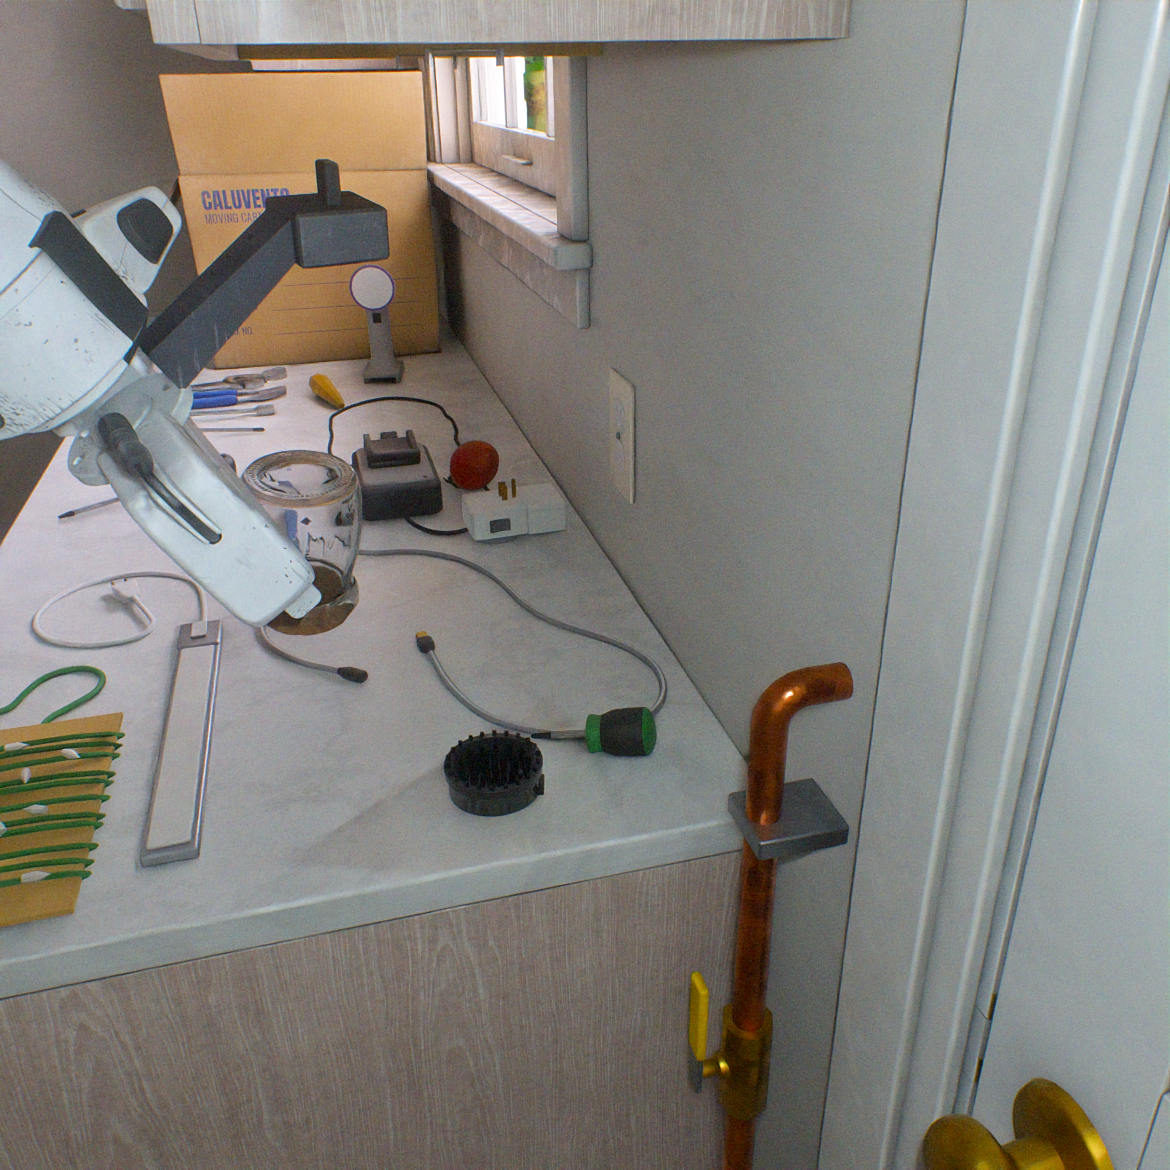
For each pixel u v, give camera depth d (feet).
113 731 2.579
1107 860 1.312
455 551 3.618
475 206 4.560
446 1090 2.430
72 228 1.263
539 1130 2.577
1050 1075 1.488
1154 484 1.157
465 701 2.712
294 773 2.476
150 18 1.398
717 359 2.373
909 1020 1.774
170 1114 2.240
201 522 1.268
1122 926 1.301
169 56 7.865
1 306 1.217
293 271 5.811
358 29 1.465
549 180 4.478
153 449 1.342
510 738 2.463
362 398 5.365
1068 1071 1.446
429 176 5.981
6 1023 2.030
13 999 2.011
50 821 2.269
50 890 2.076
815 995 2.292
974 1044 1.676
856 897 1.892
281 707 2.737
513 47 2.844
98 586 3.412
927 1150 1.473
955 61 1.403
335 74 5.382
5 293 1.214
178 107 5.287
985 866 1.518
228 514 1.308
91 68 7.772
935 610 1.513
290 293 5.855
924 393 1.469
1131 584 1.210
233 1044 2.202
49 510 4.025
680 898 2.363
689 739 2.575
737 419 2.302
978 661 1.462
